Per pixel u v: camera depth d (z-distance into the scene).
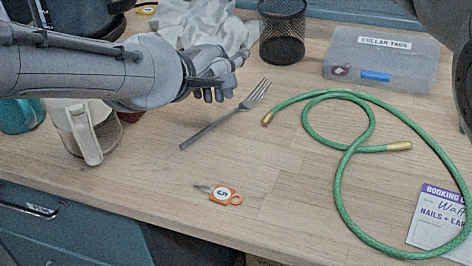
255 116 0.711
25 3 1.192
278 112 0.714
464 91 0.227
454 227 0.543
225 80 0.489
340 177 0.602
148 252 0.752
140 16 0.960
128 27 0.931
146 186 0.624
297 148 0.656
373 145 0.638
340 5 0.879
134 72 0.428
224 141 0.676
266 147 0.662
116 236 0.751
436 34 0.287
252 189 0.608
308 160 0.638
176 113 0.729
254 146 0.665
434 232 0.540
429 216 0.556
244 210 0.584
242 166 0.639
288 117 0.704
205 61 0.588
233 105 0.734
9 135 0.719
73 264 0.918
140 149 0.677
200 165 0.645
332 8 0.890
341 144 0.643
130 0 0.851
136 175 0.640
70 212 0.752
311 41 0.849
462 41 0.227
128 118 0.709
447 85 0.733
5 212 0.860
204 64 0.584
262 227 0.564
